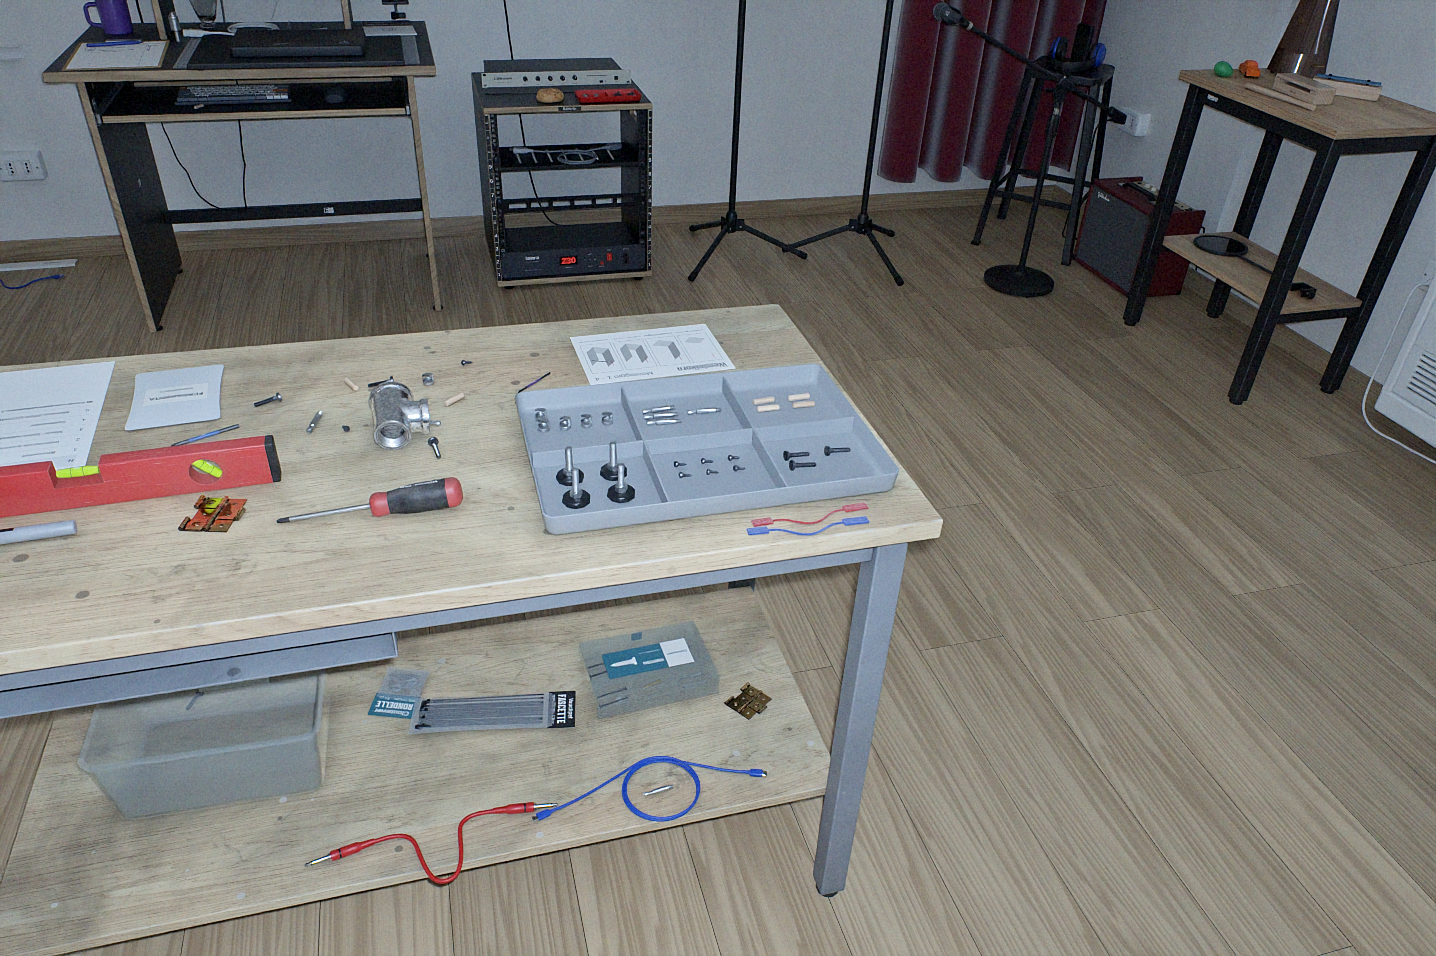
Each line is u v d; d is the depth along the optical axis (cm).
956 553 236.2
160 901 132.3
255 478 117.8
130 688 109.0
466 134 364.2
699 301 343.6
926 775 182.6
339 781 149.1
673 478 122.6
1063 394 301.3
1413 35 278.4
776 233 398.5
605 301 340.3
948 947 155.6
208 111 279.6
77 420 127.8
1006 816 176.0
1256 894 165.5
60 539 108.7
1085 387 305.5
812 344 320.9
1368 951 158.1
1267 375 317.2
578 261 345.5
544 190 382.8
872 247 390.8
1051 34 385.5
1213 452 278.0
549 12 349.6
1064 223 422.2
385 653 114.9
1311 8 287.3
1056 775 183.9
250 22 311.8
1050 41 386.6
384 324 319.3
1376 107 273.4
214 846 139.3
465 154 367.9
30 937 127.6
